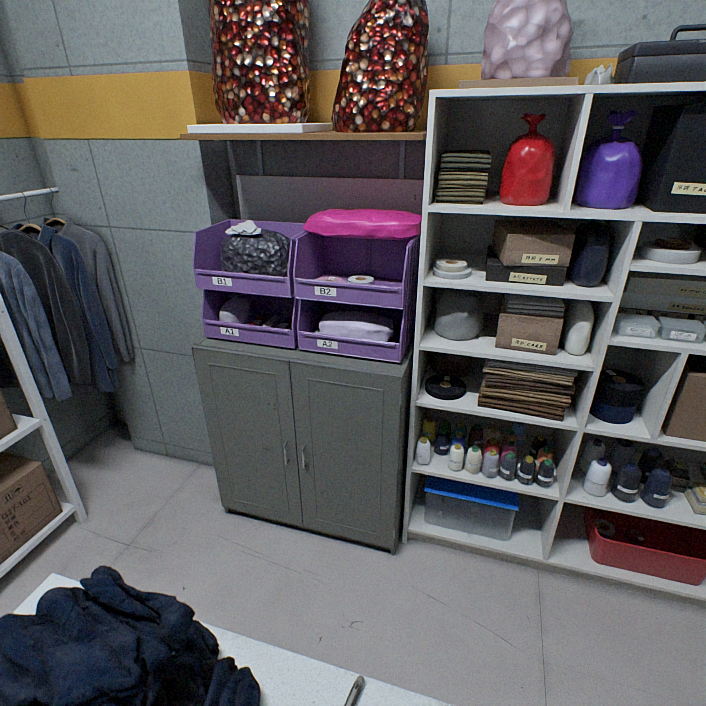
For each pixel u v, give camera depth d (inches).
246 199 78.05
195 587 75.07
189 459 102.40
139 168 73.24
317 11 62.92
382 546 81.11
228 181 76.93
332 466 73.89
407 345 68.28
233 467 81.29
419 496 87.21
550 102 58.84
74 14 65.25
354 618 70.12
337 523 79.70
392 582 75.48
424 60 55.85
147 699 26.52
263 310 81.65
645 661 64.14
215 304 74.60
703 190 47.72
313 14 63.22
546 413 63.48
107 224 80.08
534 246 55.44
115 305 85.10
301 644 66.74
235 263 68.36
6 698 25.73
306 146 71.55
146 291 84.26
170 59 64.06
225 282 67.49
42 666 26.88
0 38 78.81
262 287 65.98
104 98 69.47
